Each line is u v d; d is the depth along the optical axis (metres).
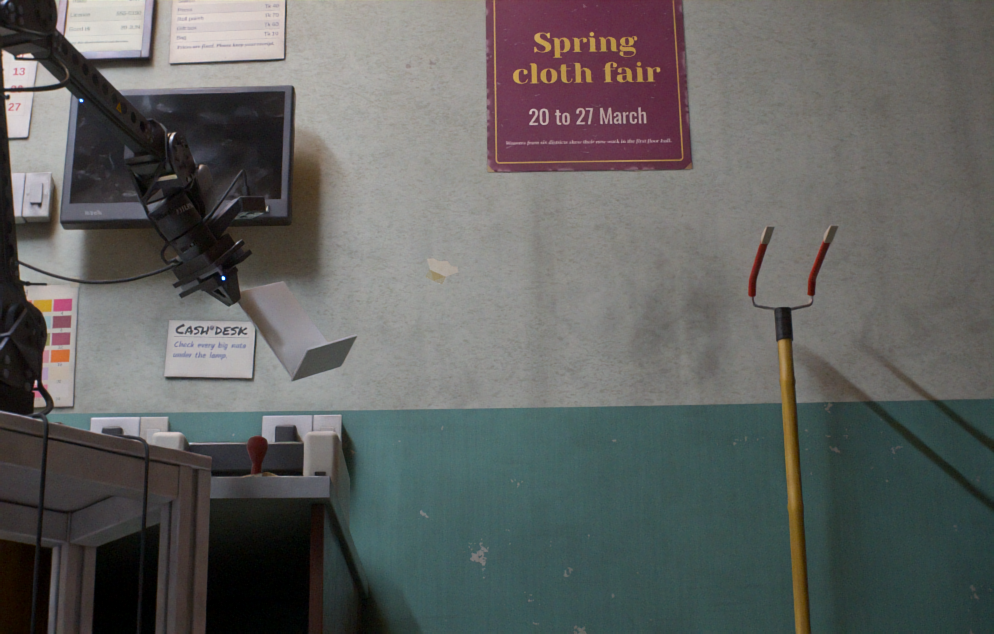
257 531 2.489
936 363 3.033
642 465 2.977
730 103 3.216
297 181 3.174
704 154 3.180
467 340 3.061
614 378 3.033
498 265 3.110
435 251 3.121
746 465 2.974
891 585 2.896
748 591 2.897
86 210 3.065
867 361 3.036
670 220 3.135
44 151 3.204
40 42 2.170
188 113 3.128
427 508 2.957
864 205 3.140
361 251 3.123
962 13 3.278
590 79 3.236
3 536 2.100
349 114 3.220
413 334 3.067
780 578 2.904
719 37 3.265
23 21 2.081
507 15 3.287
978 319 3.060
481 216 3.144
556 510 2.952
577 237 3.127
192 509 1.957
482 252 3.119
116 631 2.889
